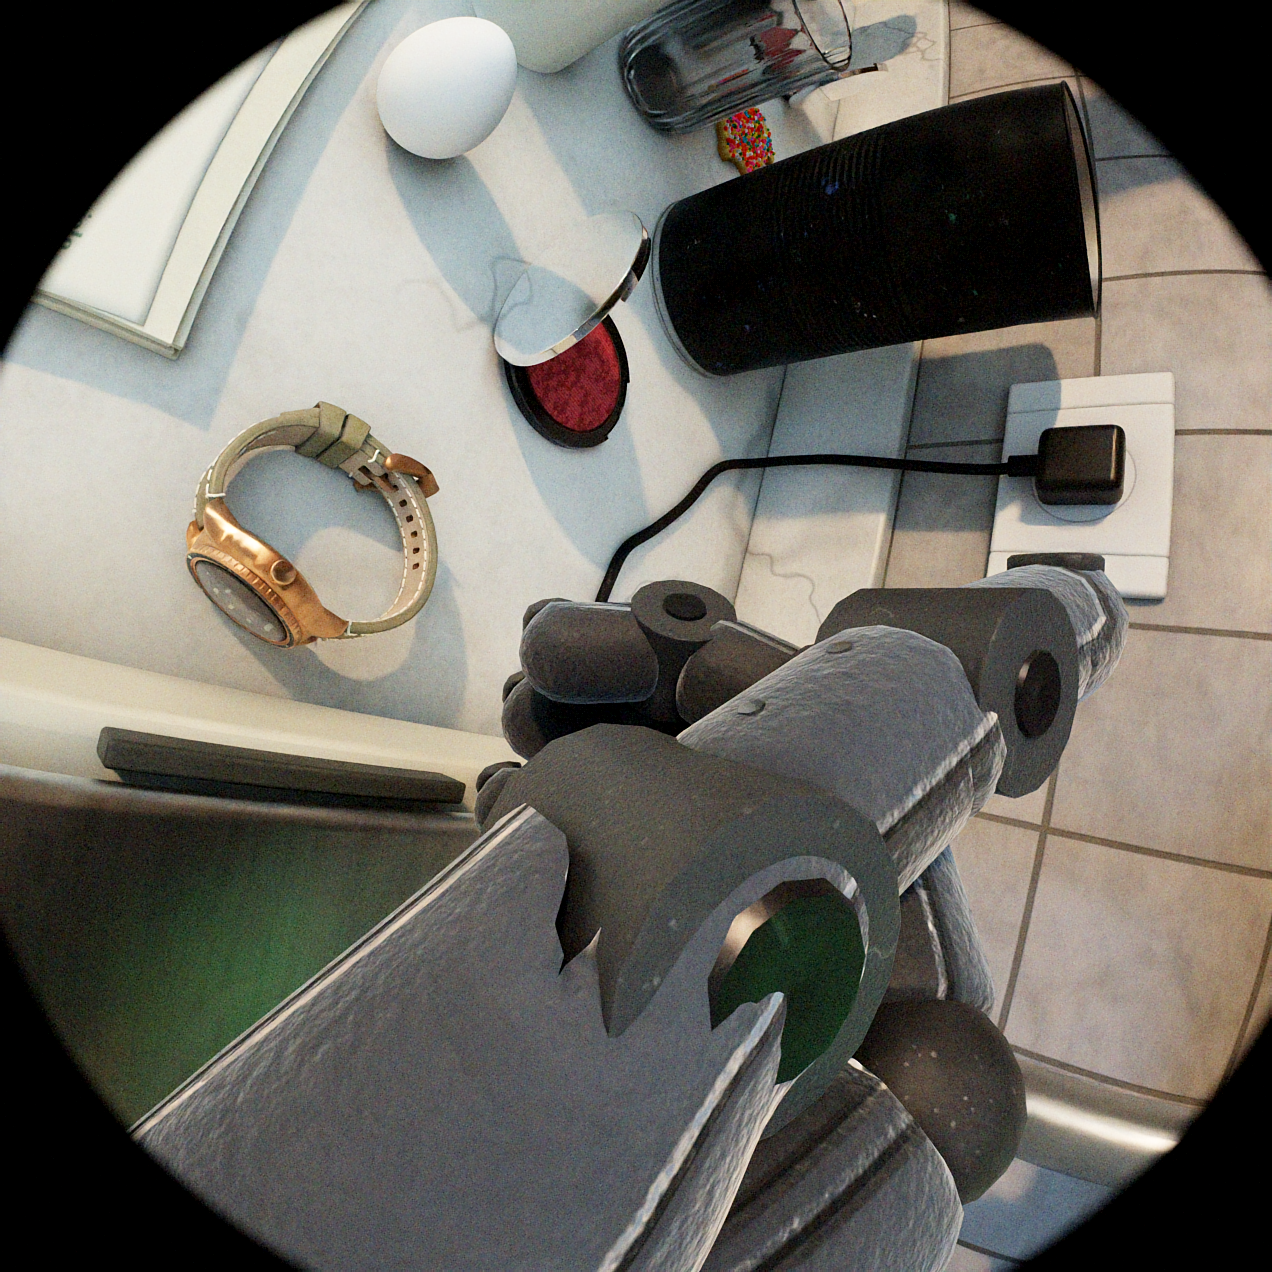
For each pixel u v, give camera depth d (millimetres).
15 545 139
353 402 208
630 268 203
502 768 110
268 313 183
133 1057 85
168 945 90
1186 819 245
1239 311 267
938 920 53
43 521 144
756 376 400
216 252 159
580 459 292
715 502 378
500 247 245
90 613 156
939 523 348
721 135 342
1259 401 256
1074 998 254
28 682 89
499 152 237
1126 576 276
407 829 123
